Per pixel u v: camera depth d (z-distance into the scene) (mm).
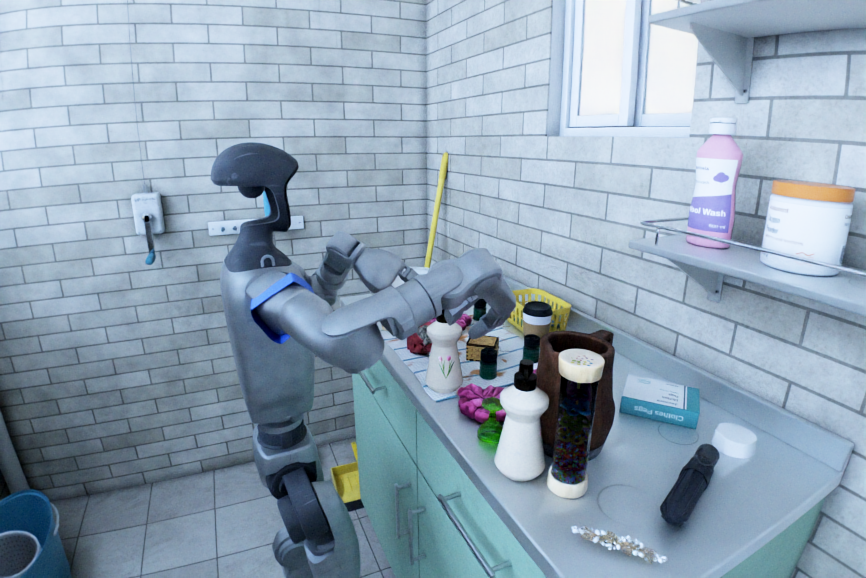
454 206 1741
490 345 981
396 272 918
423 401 846
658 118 990
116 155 1444
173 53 1438
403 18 1730
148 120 1460
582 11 1102
